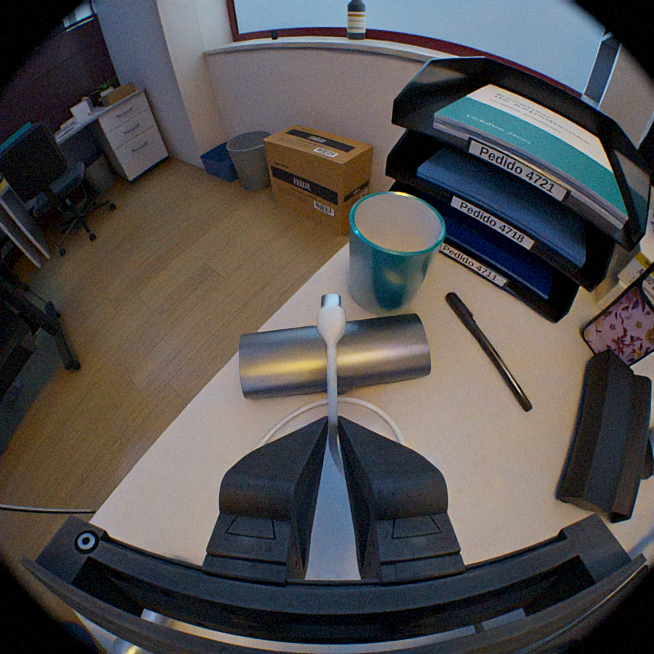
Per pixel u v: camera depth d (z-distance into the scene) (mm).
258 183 1623
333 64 937
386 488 62
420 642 128
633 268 210
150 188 1829
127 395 1040
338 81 1003
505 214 246
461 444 215
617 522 139
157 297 1290
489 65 307
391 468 71
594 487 147
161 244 1482
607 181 177
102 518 177
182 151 1876
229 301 1259
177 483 202
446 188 272
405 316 248
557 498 179
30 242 1508
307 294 293
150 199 1745
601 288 276
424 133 218
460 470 204
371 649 128
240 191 1685
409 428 225
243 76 1242
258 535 54
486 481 197
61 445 901
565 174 171
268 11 982
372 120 1085
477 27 618
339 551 177
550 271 291
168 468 208
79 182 1293
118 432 958
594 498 143
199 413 234
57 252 1575
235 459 215
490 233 321
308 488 99
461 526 180
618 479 147
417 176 282
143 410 1010
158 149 1872
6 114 810
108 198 1852
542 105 301
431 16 680
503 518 179
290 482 64
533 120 237
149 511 187
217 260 1388
